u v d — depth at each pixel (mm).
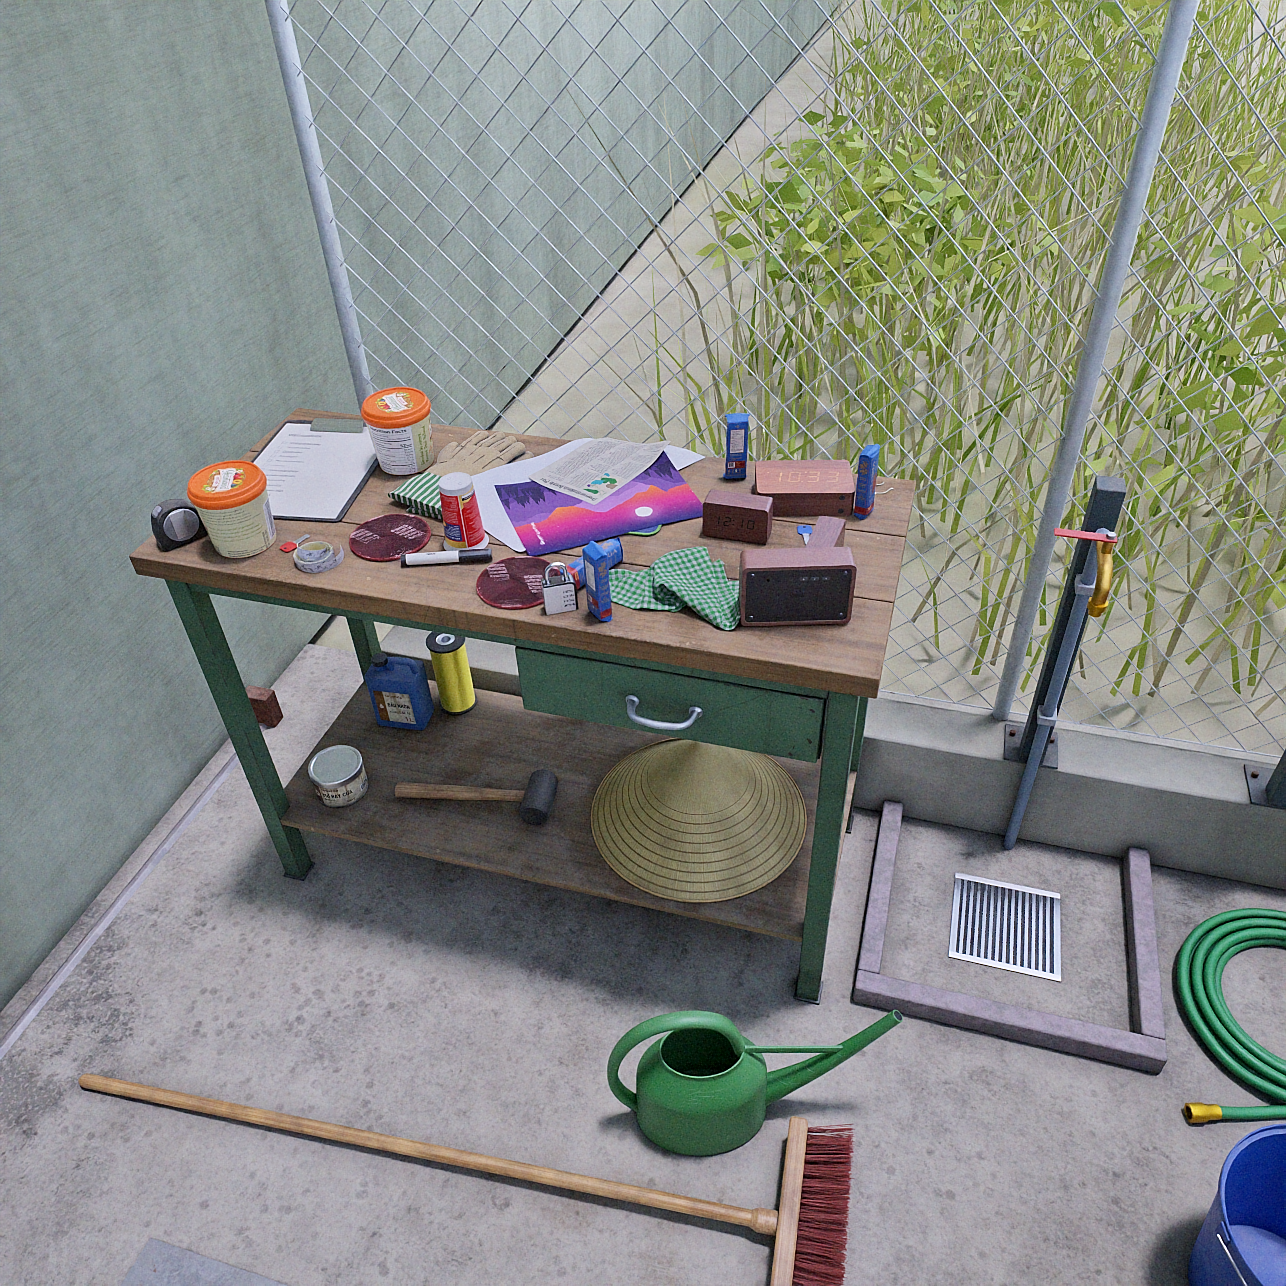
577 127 3949
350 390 2729
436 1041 1854
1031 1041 1805
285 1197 1658
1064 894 2048
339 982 1951
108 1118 1766
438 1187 1662
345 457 1807
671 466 1744
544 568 1535
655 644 1409
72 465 1886
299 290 2451
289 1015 1903
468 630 1537
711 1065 1785
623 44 4287
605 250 4475
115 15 1820
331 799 2020
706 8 5383
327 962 1985
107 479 1972
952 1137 1695
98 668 2026
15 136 1670
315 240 2480
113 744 2098
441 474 1714
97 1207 1656
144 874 2155
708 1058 1769
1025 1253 1561
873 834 2178
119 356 1952
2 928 1900
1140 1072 1768
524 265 3678
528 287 3743
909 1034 1834
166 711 2236
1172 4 1316
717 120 5965
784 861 1894
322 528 1647
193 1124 1754
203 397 2191
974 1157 1670
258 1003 1923
